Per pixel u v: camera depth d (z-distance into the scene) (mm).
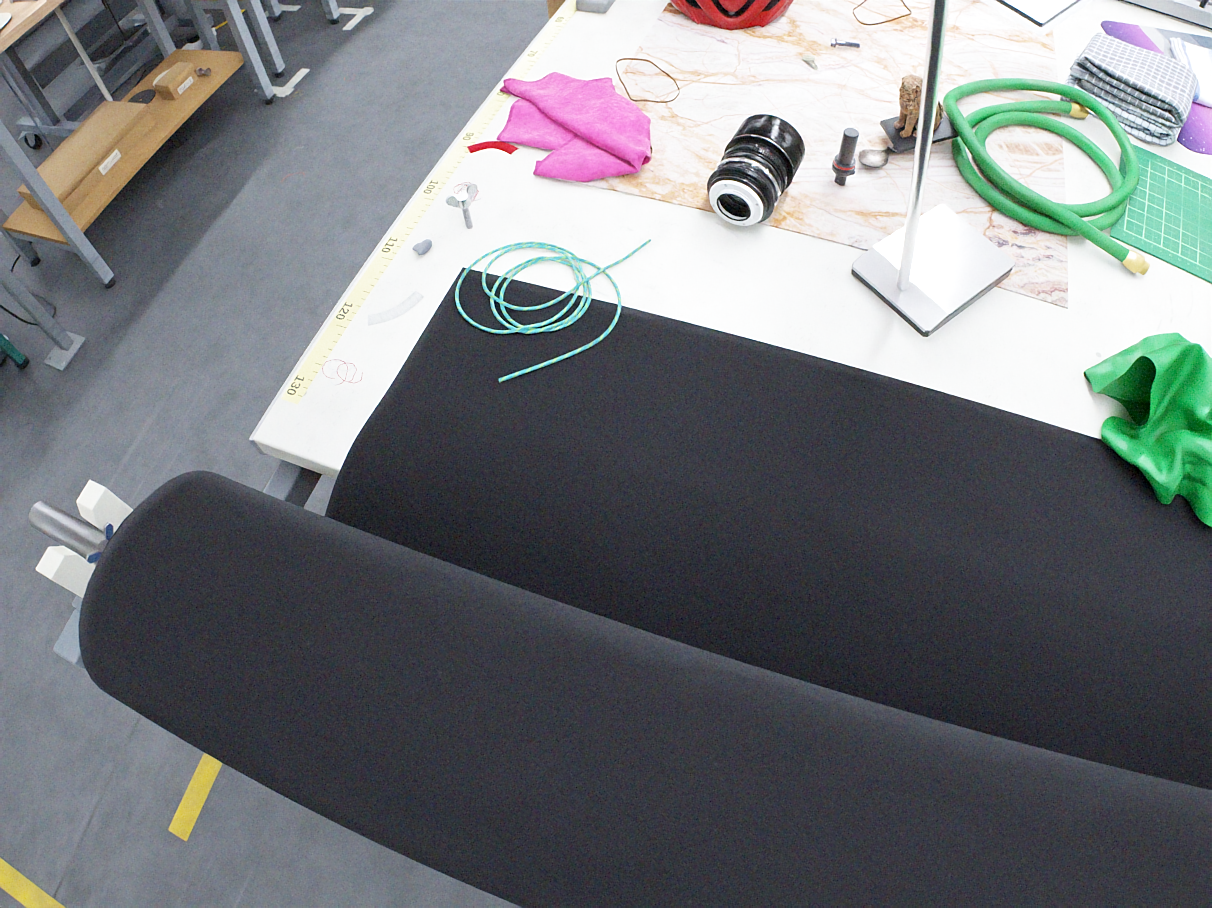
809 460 667
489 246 814
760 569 611
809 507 643
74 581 494
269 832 1300
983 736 389
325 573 421
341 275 1999
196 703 391
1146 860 314
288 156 2286
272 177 2238
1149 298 751
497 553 639
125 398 1830
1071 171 857
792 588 602
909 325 739
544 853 345
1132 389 654
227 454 1728
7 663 1468
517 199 850
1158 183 843
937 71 472
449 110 2350
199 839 1289
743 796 346
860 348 727
